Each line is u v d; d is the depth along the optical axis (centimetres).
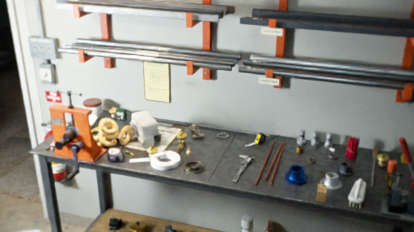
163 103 264.8
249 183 207.3
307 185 205.9
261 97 244.9
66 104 286.3
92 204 312.9
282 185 205.9
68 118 290.2
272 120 248.2
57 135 223.4
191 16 209.8
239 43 237.0
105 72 268.5
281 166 220.2
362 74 207.8
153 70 257.4
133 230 283.1
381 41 215.6
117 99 273.3
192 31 242.2
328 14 206.2
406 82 199.9
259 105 247.1
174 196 288.7
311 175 213.2
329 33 221.3
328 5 216.5
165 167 216.6
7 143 431.8
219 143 240.3
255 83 242.8
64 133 216.3
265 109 246.9
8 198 354.1
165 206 294.1
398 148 233.1
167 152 226.9
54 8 262.2
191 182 209.3
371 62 220.7
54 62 276.7
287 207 266.7
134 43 246.6
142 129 230.6
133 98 269.6
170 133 249.4
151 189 292.2
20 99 523.7
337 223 260.7
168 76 256.2
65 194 316.9
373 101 227.6
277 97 242.2
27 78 291.0
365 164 221.9
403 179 210.3
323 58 226.9
